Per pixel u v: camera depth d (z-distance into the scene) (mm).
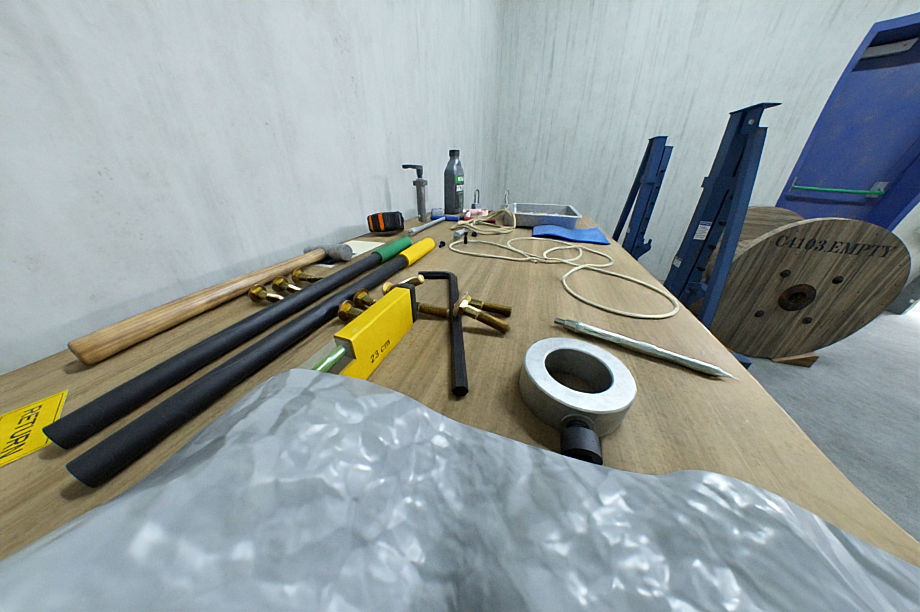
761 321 1275
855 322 1092
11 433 124
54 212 218
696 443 125
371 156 703
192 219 341
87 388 161
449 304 268
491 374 180
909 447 814
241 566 55
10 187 190
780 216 1363
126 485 106
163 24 262
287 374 122
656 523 66
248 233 423
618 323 237
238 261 415
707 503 66
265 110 408
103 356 186
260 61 381
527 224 667
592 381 164
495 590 65
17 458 112
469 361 193
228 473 67
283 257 498
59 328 232
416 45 809
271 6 372
